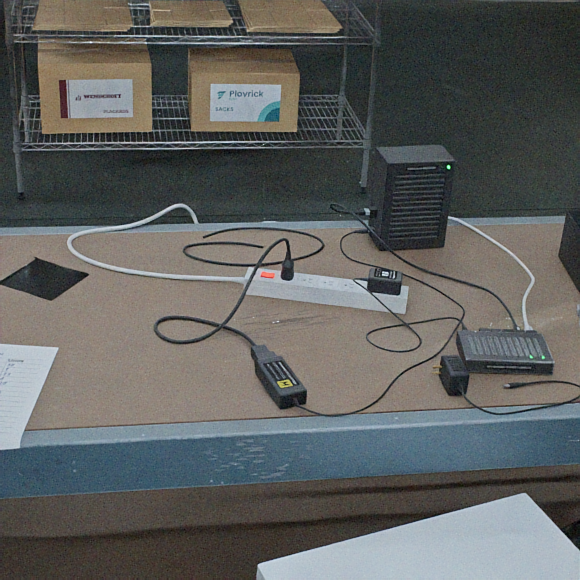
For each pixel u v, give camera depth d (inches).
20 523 94.09
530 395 73.93
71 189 184.28
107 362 74.70
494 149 211.29
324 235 93.91
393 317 82.19
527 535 69.71
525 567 67.13
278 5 186.40
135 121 181.24
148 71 177.53
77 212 176.52
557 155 210.28
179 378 73.46
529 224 98.14
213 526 95.07
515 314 83.59
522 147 213.05
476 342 77.36
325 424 69.82
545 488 102.13
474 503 99.68
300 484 100.72
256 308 82.27
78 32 265.42
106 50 181.63
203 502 97.79
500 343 77.41
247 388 72.85
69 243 89.29
